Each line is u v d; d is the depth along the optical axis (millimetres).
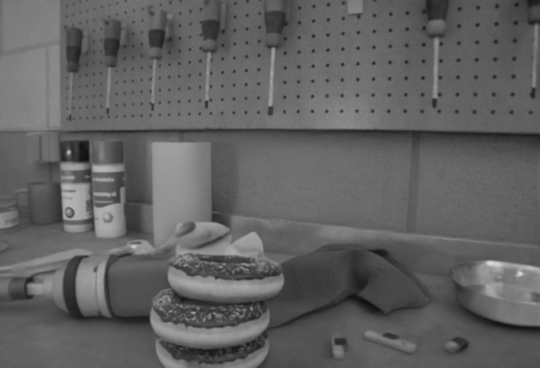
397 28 586
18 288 425
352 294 518
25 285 429
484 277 521
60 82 935
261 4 680
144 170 865
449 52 557
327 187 685
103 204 781
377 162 643
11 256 646
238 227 747
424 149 608
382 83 606
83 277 414
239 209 767
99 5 852
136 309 411
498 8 521
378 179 645
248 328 310
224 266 324
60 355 353
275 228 713
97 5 854
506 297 472
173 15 764
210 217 710
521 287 500
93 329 408
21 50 1031
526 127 524
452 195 596
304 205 707
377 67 606
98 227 791
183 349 321
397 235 619
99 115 883
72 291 406
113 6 833
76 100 914
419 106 586
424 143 607
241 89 715
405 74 589
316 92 655
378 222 653
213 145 777
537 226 546
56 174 1007
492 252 559
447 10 524
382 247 632
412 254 612
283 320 439
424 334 409
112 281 411
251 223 734
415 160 617
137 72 819
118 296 409
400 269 600
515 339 390
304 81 662
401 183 630
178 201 662
